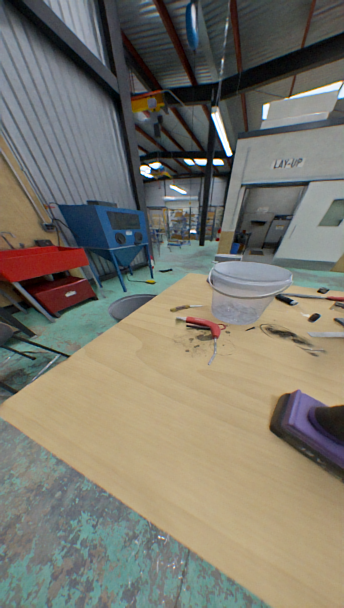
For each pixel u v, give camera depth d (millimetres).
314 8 3039
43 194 1708
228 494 161
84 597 440
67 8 1470
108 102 2031
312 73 4357
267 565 128
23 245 1545
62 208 1692
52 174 1734
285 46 3667
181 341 371
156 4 2823
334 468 163
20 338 827
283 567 127
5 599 435
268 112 2957
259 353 341
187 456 187
